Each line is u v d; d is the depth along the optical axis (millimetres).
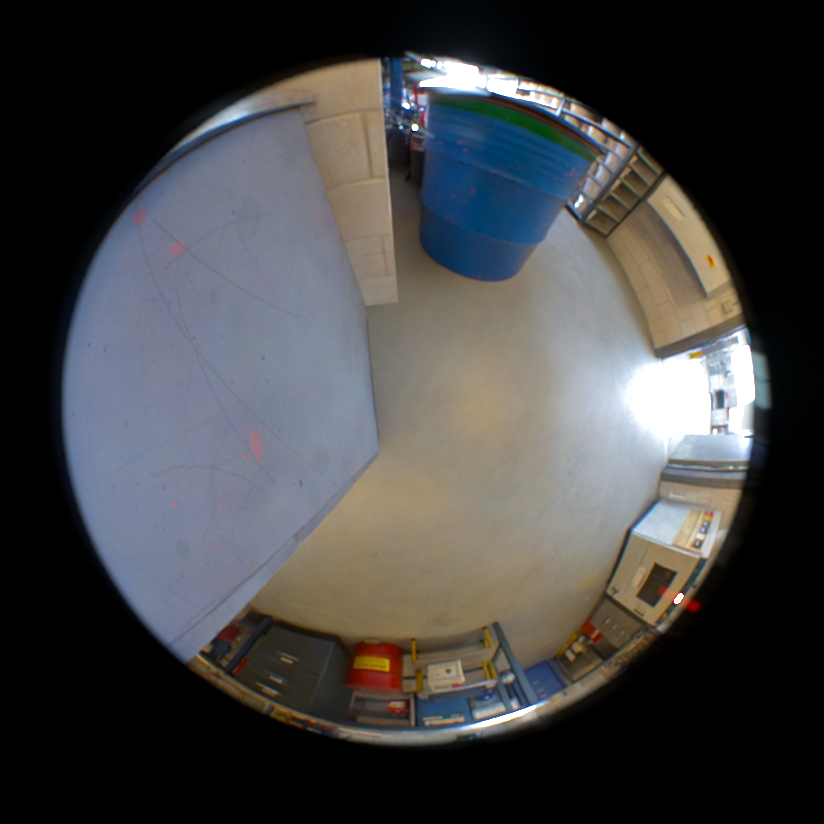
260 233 108
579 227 964
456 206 506
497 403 828
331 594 741
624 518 757
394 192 950
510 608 721
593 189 483
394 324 855
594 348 854
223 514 73
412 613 731
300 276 203
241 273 100
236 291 99
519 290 876
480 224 540
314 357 250
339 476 285
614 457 801
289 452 166
